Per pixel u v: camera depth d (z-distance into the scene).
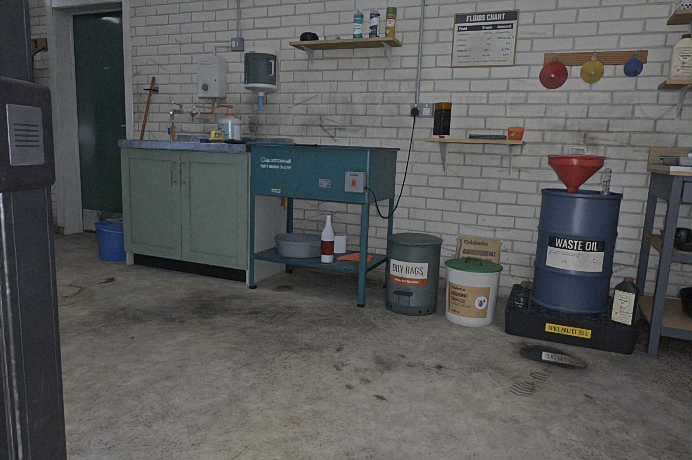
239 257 3.192
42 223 0.849
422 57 3.155
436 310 2.864
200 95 3.742
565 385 1.988
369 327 2.548
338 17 3.335
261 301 2.901
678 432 1.676
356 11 3.282
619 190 2.827
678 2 2.499
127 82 4.099
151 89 3.947
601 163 2.390
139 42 4.015
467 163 3.134
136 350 2.156
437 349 2.299
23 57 0.798
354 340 2.367
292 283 3.308
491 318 2.650
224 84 3.719
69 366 1.980
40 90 0.799
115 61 4.364
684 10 2.408
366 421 1.667
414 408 1.763
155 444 1.494
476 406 1.795
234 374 1.968
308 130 3.534
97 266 3.546
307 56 3.460
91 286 3.062
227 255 3.237
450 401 1.823
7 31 0.762
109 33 4.347
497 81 3.000
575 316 2.471
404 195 3.326
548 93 2.900
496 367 2.130
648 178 2.764
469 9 3.006
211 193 3.219
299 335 2.402
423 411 1.745
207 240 3.284
